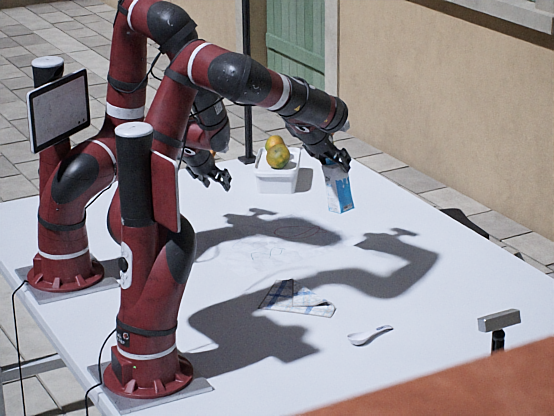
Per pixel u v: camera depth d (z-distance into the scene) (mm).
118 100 3276
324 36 7292
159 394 2785
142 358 2786
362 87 6761
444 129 6148
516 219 5771
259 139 6866
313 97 2976
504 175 5788
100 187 3235
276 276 3395
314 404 2778
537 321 3132
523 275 3381
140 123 2666
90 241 3632
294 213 3808
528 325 3112
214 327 3124
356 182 4045
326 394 2817
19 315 4939
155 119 2883
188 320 3162
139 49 3243
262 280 3373
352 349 3010
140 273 2727
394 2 6323
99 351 3017
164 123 2881
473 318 3151
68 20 9476
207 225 3731
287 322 3144
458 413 502
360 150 6678
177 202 2619
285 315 3180
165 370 2813
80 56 8526
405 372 2904
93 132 7012
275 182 3942
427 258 3491
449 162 6165
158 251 2739
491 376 529
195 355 2992
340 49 6891
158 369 2802
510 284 3330
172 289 2743
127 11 3151
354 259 3491
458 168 6106
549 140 5451
